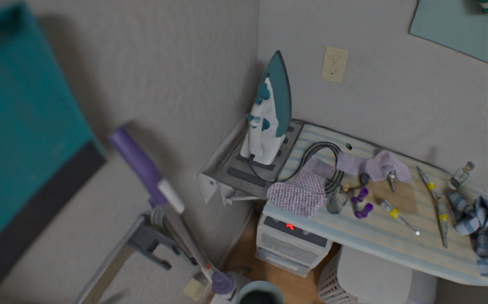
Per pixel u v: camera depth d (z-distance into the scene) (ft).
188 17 1.278
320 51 2.125
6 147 0.554
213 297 3.803
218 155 2.411
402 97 2.022
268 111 1.941
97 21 0.780
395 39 1.688
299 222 1.792
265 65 2.533
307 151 2.242
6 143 0.553
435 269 1.424
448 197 1.770
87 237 1.108
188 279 2.812
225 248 4.040
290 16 1.997
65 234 0.959
